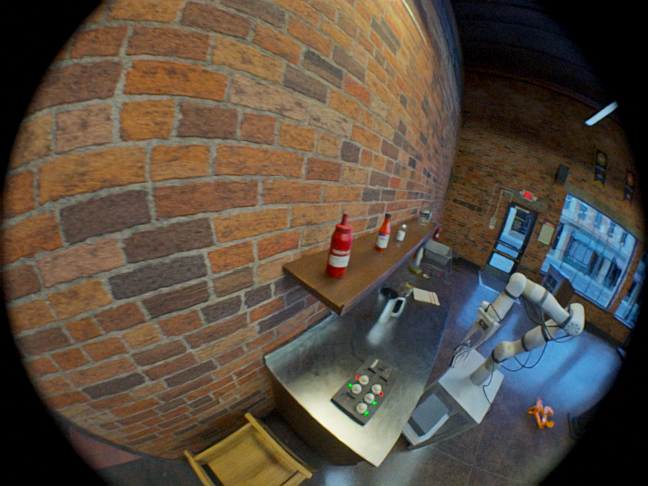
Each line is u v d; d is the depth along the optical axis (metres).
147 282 0.254
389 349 0.781
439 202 2.797
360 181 0.680
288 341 0.704
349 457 0.403
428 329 0.911
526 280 0.417
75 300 0.123
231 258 0.398
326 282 0.475
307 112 0.392
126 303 0.220
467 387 0.597
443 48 0.983
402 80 0.642
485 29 1.017
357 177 0.655
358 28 0.346
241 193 0.361
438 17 0.707
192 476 0.332
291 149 0.408
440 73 1.061
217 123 0.262
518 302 2.509
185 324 0.344
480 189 3.531
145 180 0.205
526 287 0.408
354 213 0.731
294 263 0.542
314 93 0.378
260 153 0.355
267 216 0.435
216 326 0.420
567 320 0.210
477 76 2.507
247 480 0.317
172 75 0.157
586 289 1.353
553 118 1.416
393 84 0.602
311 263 0.557
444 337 1.861
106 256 0.177
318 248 0.637
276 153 0.384
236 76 0.238
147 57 0.106
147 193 0.215
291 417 0.728
